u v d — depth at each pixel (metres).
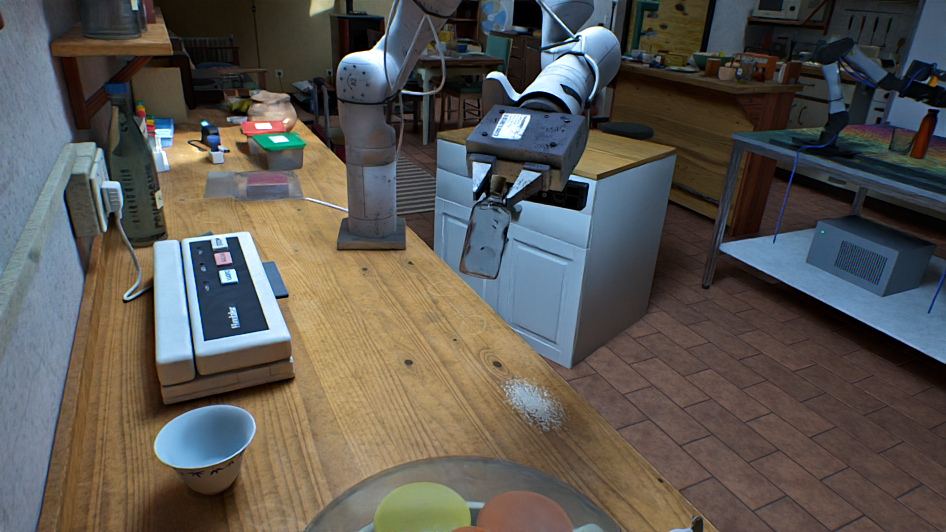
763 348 2.564
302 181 1.492
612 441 0.681
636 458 0.657
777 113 3.482
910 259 2.513
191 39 6.478
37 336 0.590
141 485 0.589
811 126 4.663
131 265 1.026
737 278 3.197
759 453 1.966
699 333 2.654
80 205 0.844
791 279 2.665
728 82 3.371
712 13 4.747
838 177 2.330
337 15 6.513
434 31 0.950
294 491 0.592
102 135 1.397
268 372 0.734
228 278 0.843
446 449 0.656
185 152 1.683
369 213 1.119
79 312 0.793
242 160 1.636
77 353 0.707
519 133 0.631
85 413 0.666
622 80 4.425
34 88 0.755
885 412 2.195
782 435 2.053
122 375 0.747
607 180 2.086
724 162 3.708
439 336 0.866
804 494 1.809
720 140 3.710
